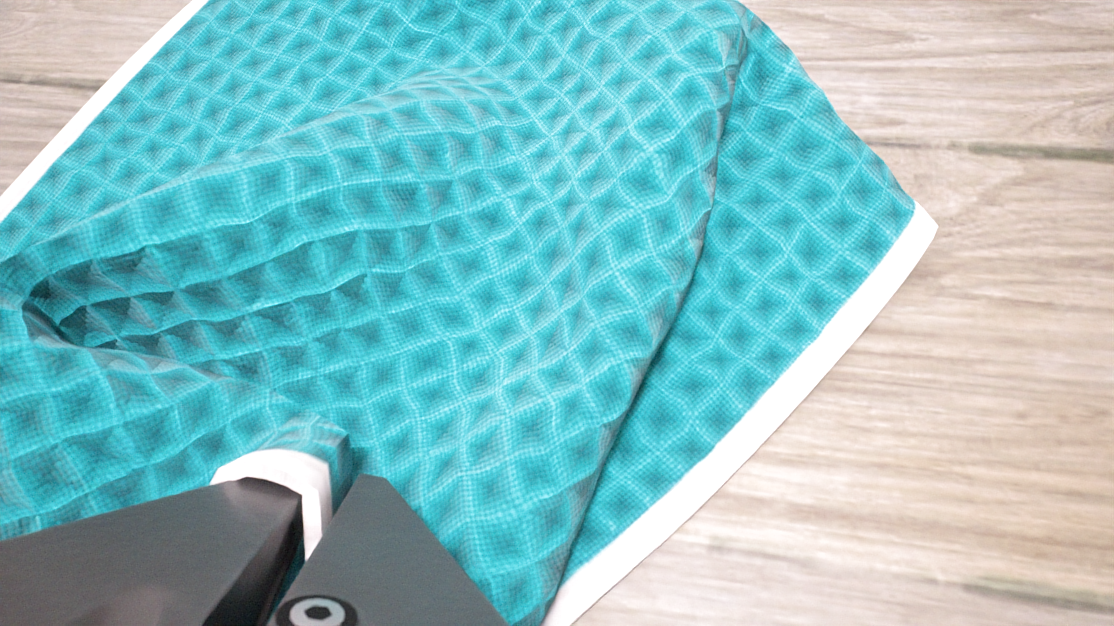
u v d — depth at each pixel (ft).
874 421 0.445
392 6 0.561
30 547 0.270
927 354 0.458
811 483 0.434
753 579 0.416
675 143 0.444
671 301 0.428
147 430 0.375
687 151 0.445
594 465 0.398
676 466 0.435
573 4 0.523
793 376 0.450
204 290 0.411
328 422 0.401
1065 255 0.475
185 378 0.399
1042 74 0.530
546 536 0.382
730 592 0.414
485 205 0.471
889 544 0.417
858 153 0.483
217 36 0.592
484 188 0.474
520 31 0.539
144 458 0.375
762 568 0.418
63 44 0.623
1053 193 0.493
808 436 0.444
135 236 0.390
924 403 0.446
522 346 0.438
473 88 0.511
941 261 0.481
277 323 0.427
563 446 0.391
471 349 0.445
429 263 0.450
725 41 0.471
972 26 0.551
